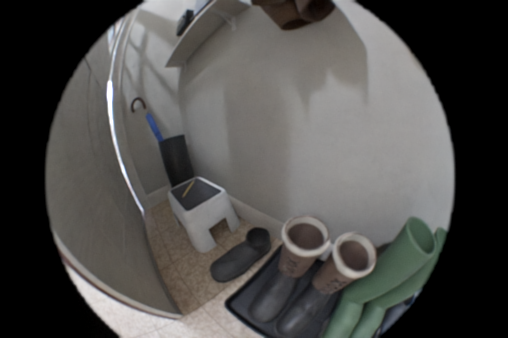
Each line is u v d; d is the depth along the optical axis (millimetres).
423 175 83
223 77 395
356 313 100
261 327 189
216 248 511
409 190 125
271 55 244
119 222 272
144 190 740
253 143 440
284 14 102
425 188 79
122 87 376
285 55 221
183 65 545
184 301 261
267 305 226
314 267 370
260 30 204
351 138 220
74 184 72
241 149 495
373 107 149
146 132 655
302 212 406
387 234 188
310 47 168
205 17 170
